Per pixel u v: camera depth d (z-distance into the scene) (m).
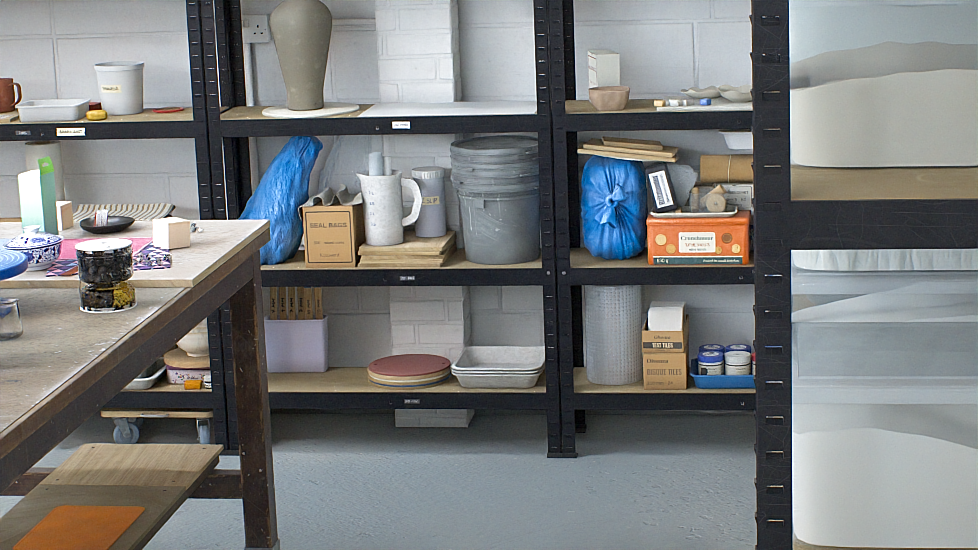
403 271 6.059
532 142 6.119
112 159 6.590
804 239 2.124
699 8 6.226
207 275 4.444
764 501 2.189
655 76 6.289
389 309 6.568
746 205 6.018
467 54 6.356
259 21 6.380
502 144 6.102
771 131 2.102
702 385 6.045
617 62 5.991
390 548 5.394
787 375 2.156
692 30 6.243
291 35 6.018
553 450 6.110
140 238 4.786
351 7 6.376
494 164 5.967
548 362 6.054
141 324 4.023
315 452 6.257
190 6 5.977
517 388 6.135
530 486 5.858
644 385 6.064
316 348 6.380
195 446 5.120
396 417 6.487
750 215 6.017
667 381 6.052
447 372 6.232
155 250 4.636
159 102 6.528
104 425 6.629
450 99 6.244
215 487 5.050
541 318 6.506
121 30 6.495
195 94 6.031
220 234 4.809
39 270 4.480
